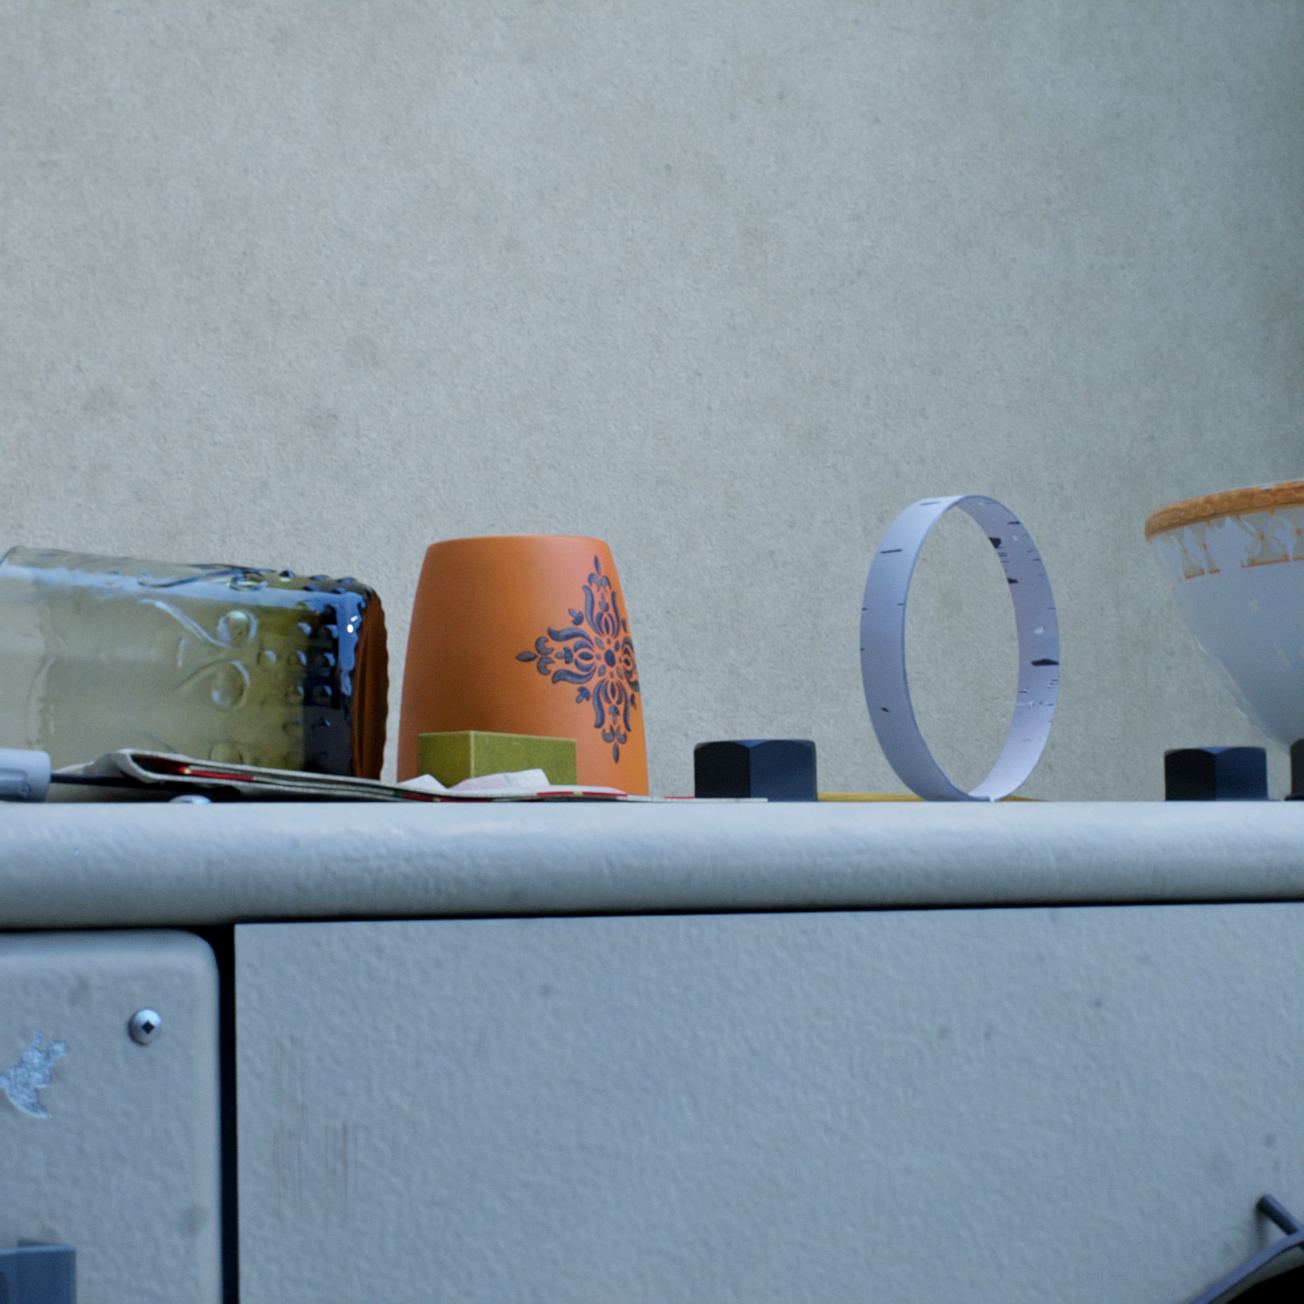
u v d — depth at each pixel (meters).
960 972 0.834
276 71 1.554
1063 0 1.779
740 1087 0.801
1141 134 1.797
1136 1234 0.854
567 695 1.045
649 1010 0.790
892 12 1.725
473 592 1.051
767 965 0.807
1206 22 1.825
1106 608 1.762
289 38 1.559
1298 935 0.886
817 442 1.683
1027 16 1.767
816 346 1.687
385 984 0.758
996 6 1.757
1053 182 1.767
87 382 1.498
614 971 0.787
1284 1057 0.881
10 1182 0.712
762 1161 0.802
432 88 1.593
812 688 1.670
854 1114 0.815
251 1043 0.741
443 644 1.052
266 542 1.534
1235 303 1.820
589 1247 0.778
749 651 1.654
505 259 1.605
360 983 0.755
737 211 1.670
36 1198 0.715
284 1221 0.742
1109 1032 0.854
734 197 1.670
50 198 1.496
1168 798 1.075
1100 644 1.758
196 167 1.531
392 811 0.764
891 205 1.715
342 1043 0.752
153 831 0.732
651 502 1.634
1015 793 1.725
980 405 1.733
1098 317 1.774
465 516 1.584
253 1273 0.737
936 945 0.831
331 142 1.565
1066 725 1.744
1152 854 0.860
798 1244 0.805
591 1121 0.781
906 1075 0.824
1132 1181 0.854
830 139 1.700
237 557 1.526
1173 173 1.806
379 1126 0.755
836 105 1.704
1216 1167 0.867
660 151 1.651
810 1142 0.809
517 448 1.600
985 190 1.745
